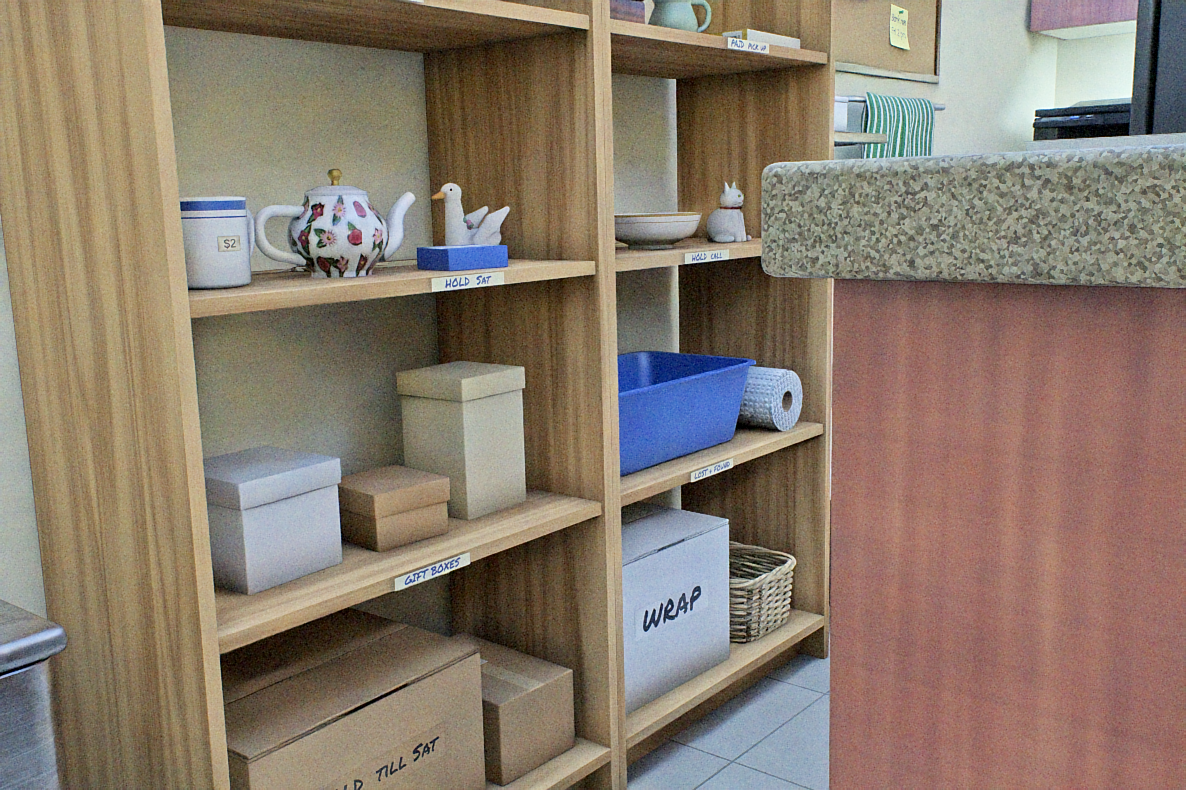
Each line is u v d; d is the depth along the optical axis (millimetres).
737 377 1938
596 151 1522
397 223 1412
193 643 1136
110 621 1241
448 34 1511
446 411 1527
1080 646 372
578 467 1628
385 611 1771
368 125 1660
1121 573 361
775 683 2081
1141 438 351
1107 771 373
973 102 3372
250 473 1285
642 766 1794
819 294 2068
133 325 1117
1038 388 368
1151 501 352
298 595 1262
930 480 397
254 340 1545
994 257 352
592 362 1582
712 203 2184
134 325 1116
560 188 1571
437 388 1526
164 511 1134
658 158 2208
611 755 1673
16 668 1109
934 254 364
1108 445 357
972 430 384
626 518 1957
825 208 385
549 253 1602
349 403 1679
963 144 3345
